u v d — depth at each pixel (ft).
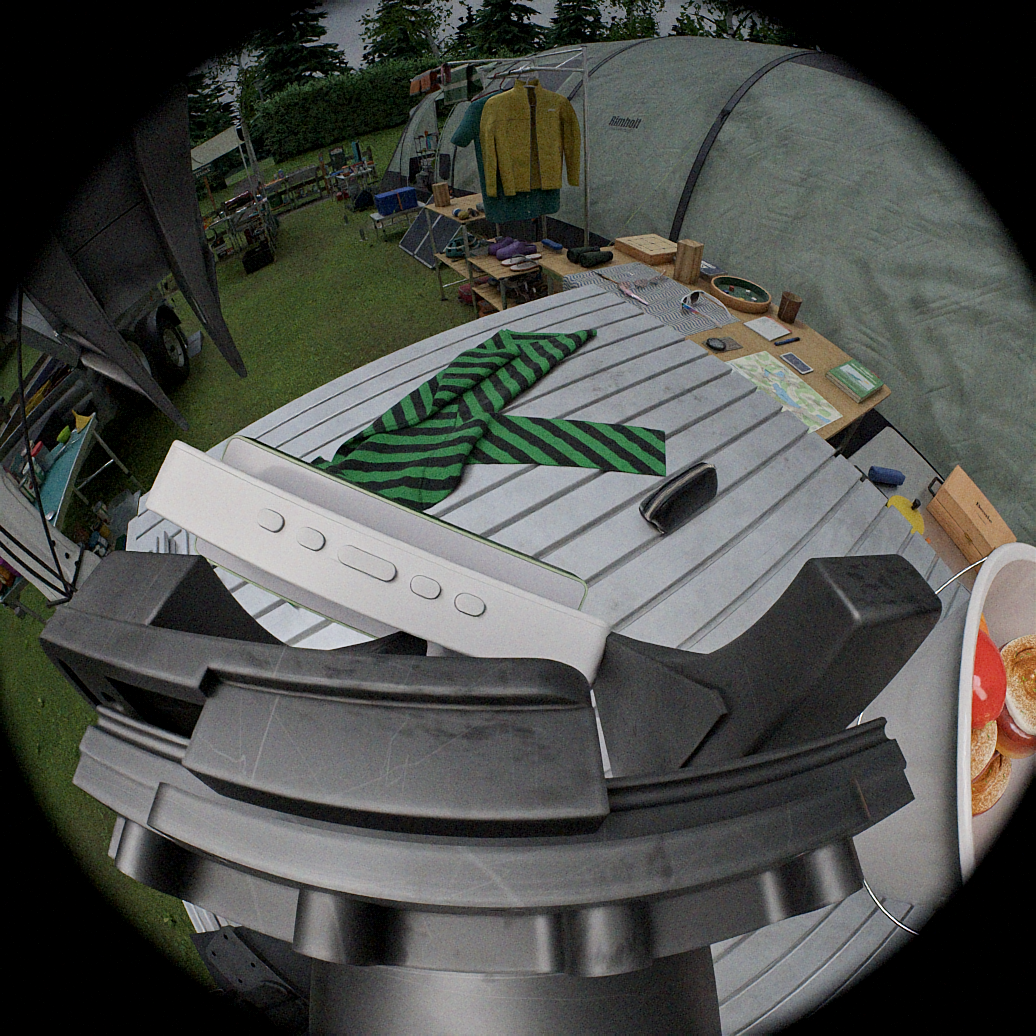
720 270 4.221
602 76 5.637
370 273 10.546
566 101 3.894
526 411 2.024
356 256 11.806
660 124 5.003
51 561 0.683
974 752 0.419
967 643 0.422
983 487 2.908
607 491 1.720
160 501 0.292
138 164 0.190
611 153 6.057
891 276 3.195
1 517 0.483
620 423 1.976
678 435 1.885
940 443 3.366
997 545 1.977
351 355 7.801
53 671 3.959
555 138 4.277
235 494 0.317
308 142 27.592
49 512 2.820
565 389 2.107
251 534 0.317
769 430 1.888
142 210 0.264
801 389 3.035
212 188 25.565
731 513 1.624
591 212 7.190
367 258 11.482
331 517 0.341
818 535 1.533
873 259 3.306
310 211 19.884
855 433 4.524
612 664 0.377
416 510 0.540
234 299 11.371
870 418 4.225
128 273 0.325
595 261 4.373
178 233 0.278
